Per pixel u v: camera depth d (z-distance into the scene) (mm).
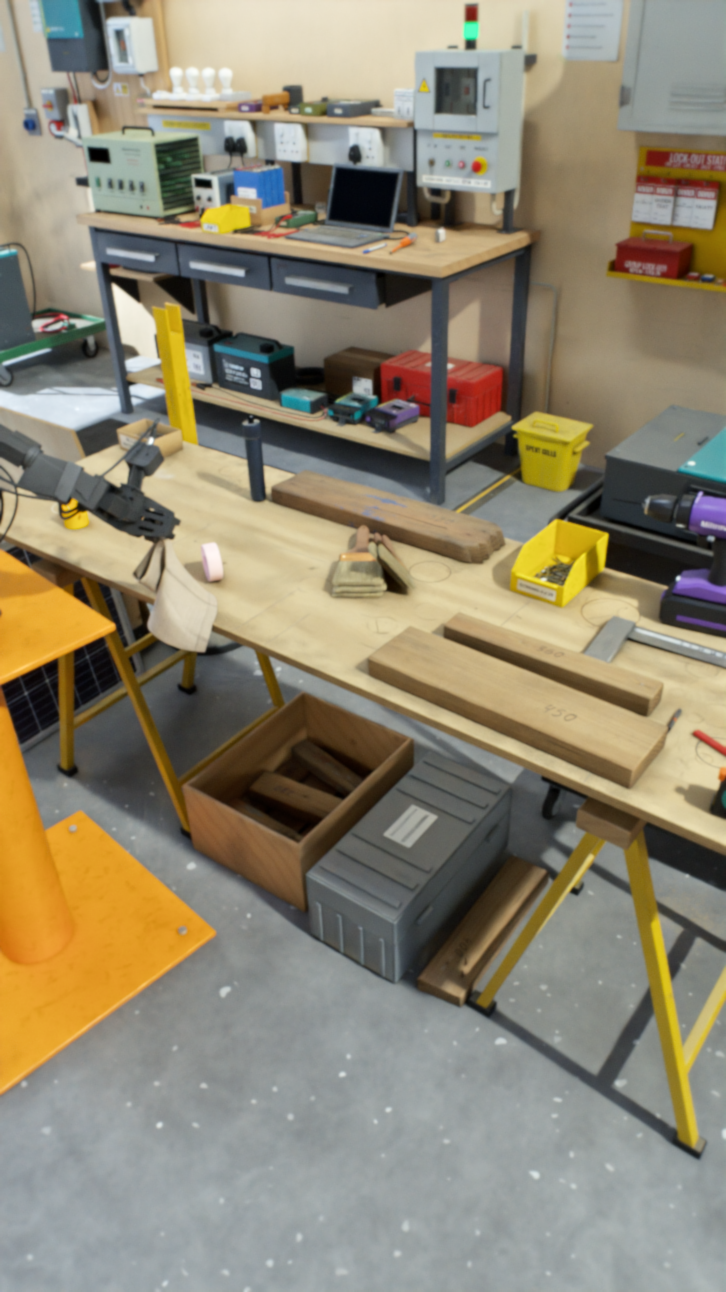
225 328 4917
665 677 1503
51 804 2398
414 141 3565
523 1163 1632
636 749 1305
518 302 3751
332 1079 1769
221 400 4264
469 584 1754
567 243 3622
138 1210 1585
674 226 3353
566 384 3900
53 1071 1796
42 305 5750
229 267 3756
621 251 3374
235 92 4026
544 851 2223
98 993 1920
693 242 3339
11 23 4795
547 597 1686
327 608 1699
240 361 4236
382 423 3889
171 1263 1517
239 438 4358
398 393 4047
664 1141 1656
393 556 1759
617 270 3414
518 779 2428
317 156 3834
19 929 1921
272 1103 1733
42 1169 1645
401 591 1740
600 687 1445
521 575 1695
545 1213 1564
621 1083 1747
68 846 2257
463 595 1723
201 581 1790
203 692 2768
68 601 1664
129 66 4272
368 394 4146
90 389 4968
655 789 1294
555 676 1487
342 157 3768
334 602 1715
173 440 2283
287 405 4140
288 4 3855
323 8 3772
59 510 1405
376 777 2166
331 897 1915
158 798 2405
